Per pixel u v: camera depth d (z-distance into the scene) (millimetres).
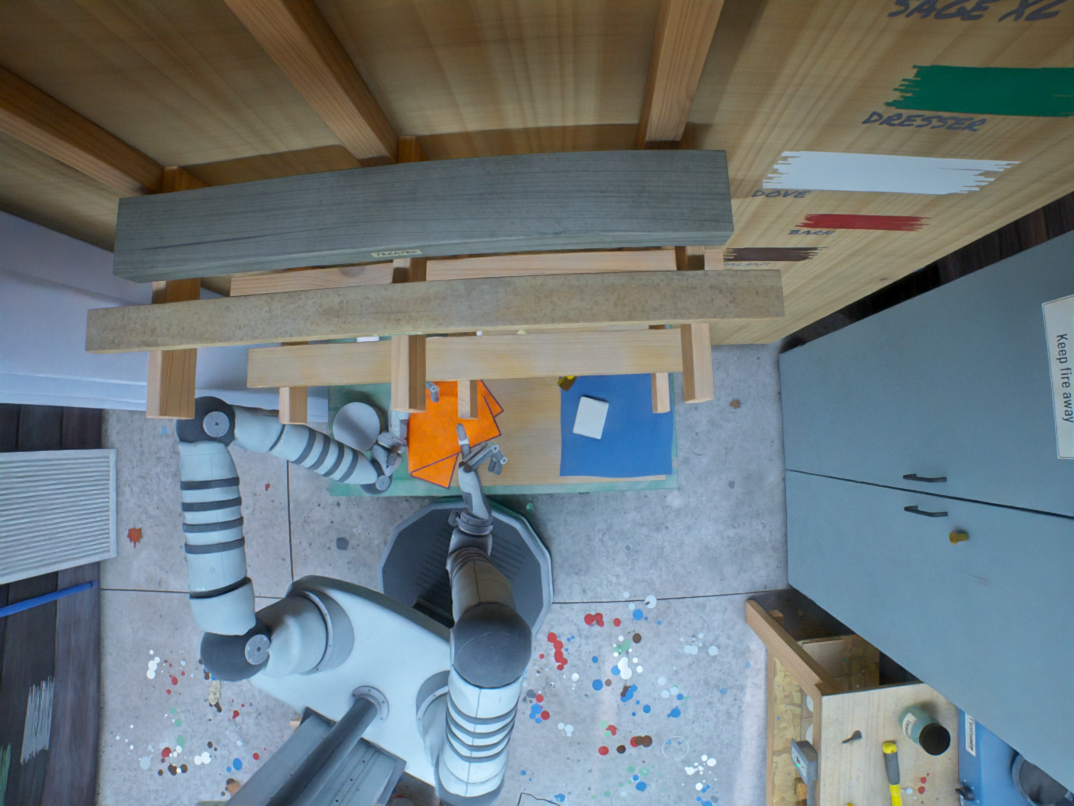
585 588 2035
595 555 2046
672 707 1991
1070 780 708
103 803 1956
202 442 790
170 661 2006
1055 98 466
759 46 415
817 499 1688
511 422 1230
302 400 838
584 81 466
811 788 1199
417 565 1787
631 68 448
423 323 501
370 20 367
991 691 860
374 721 976
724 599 2028
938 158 595
